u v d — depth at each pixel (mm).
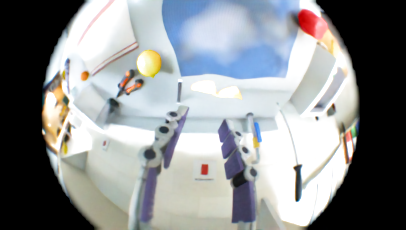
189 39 157
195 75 232
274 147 304
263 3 61
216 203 205
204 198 222
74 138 318
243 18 106
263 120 373
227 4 87
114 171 256
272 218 70
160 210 180
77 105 144
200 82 253
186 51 181
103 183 189
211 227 134
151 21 115
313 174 132
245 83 244
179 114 90
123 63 192
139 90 286
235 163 63
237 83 248
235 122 382
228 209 183
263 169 258
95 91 259
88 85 215
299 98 270
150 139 376
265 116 372
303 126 327
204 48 174
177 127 74
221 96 291
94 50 114
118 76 228
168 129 67
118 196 175
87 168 200
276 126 344
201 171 274
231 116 384
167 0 79
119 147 342
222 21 120
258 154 253
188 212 185
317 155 182
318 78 133
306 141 267
